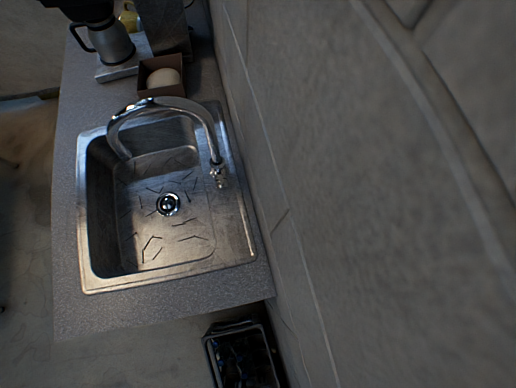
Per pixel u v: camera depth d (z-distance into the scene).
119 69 0.771
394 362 0.118
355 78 0.106
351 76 0.109
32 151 1.643
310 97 0.161
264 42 0.230
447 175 0.069
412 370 0.103
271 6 0.183
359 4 0.088
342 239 0.163
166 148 0.910
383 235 0.114
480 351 0.067
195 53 0.868
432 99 0.072
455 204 0.068
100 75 0.760
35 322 1.276
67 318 0.552
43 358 1.221
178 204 0.850
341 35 0.105
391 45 0.080
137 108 0.363
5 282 1.335
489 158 0.055
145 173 0.879
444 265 0.076
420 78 0.074
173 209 0.844
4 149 1.631
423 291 0.089
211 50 0.878
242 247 0.652
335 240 0.176
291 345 0.587
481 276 0.062
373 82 0.094
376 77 0.091
